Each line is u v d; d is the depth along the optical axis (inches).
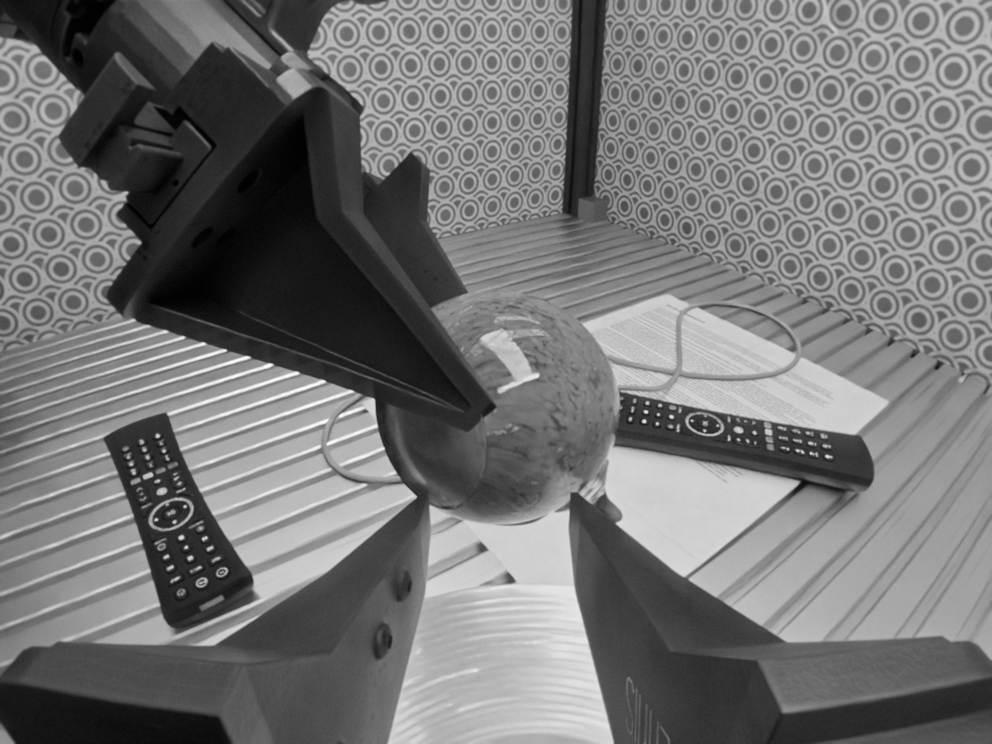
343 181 4.19
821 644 2.25
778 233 27.37
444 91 30.15
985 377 20.51
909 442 17.47
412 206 7.96
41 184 21.35
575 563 4.44
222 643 2.69
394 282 4.66
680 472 16.55
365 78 27.43
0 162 19.94
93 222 23.40
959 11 16.75
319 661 2.53
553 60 32.91
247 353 4.65
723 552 13.95
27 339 23.82
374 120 28.81
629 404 18.02
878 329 24.33
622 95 32.90
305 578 13.38
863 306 24.65
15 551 13.53
